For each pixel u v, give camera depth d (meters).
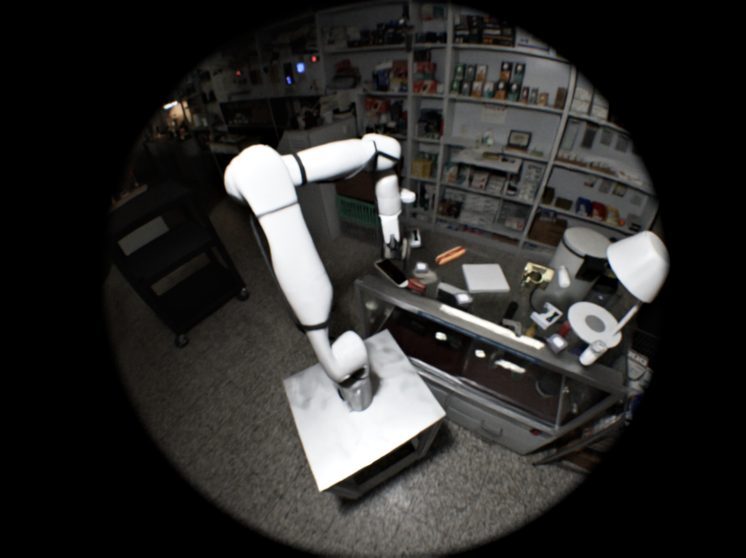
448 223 2.724
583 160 1.711
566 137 1.788
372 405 0.775
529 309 2.012
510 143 1.950
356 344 0.567
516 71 1.630
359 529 1.066
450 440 1.364
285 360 1.774
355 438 0.706
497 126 2.059
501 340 0.775
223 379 1.669
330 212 2.628
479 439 1.356
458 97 1.875
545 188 2.167
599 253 1.436
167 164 4.856
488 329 0.807
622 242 0.593
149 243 1.789
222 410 1.510
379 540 1.025
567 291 1.677
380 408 0.767
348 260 2.558
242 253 2.727
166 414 1.464
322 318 0.488
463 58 1.841
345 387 0.627
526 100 1.698
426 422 0.731
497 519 1.051
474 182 2.298
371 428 0.725
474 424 1.262
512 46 1.506
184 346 1.852
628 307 1.952
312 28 2.028
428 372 1.258
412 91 2.041
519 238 2.369
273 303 2.175
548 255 2.341
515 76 1.657
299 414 0.759
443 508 1.122
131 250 2.357
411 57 1.839
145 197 1.535
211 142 3.324
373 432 0.717
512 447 1.218
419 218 2.894
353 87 2.285
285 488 1.204
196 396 1.572
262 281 2.384
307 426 0.732
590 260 1.424
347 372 0.552
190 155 4.001
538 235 2.262
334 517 1.107
